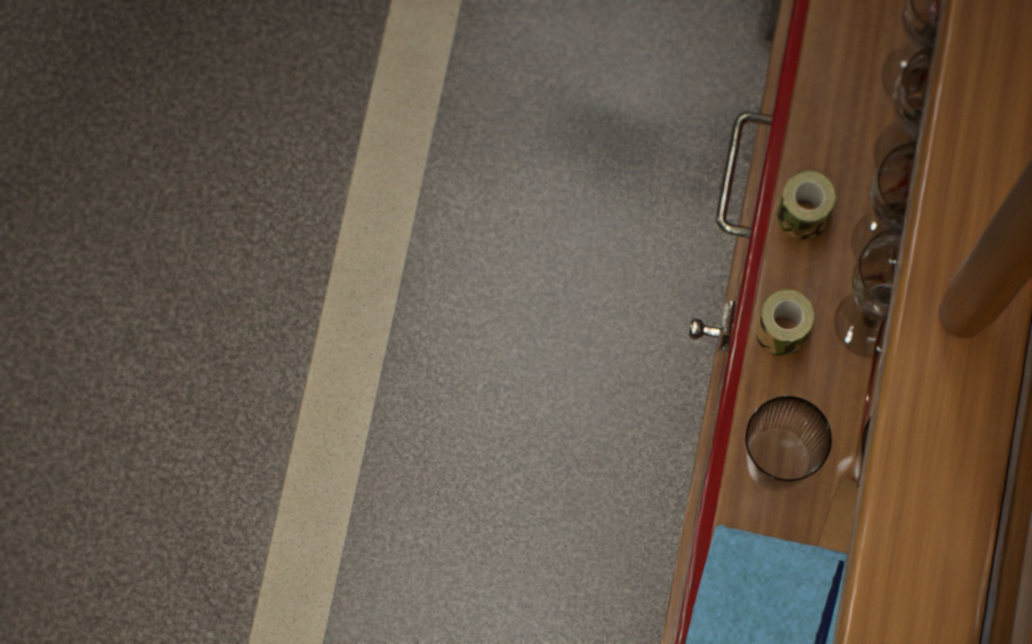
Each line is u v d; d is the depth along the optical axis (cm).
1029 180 70.7
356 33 250.8
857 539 88.2
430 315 244.8
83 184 246.9
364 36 250.7
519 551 240.0
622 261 246.3
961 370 89.4
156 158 247.6
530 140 248.8
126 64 249.6
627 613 238.9
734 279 193.2
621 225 247.1
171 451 241.4
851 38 165.5
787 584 156.8
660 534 240.6
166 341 243.7
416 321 244.6
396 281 245.4
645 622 238.8
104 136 248.0
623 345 244.5
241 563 239.2
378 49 250.5
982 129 91.3
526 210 247.2
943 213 90.6
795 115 164.3
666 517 241.0
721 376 185.1
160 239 245.8
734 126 165.9
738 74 250.7
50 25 250.3
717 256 246.6
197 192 246.9
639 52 251.0
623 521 240.8
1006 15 92.3
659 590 239.5
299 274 245.4
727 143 249.1
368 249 246.1
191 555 239.3
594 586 239.4
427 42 250.7
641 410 243.2
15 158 247.3
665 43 251.2
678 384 243.8
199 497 240.5
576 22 251.5
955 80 91.7
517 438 242.3
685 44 251.3
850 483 158.7
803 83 164.8
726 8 252.2
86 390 242.5
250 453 241.5
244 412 242.3
